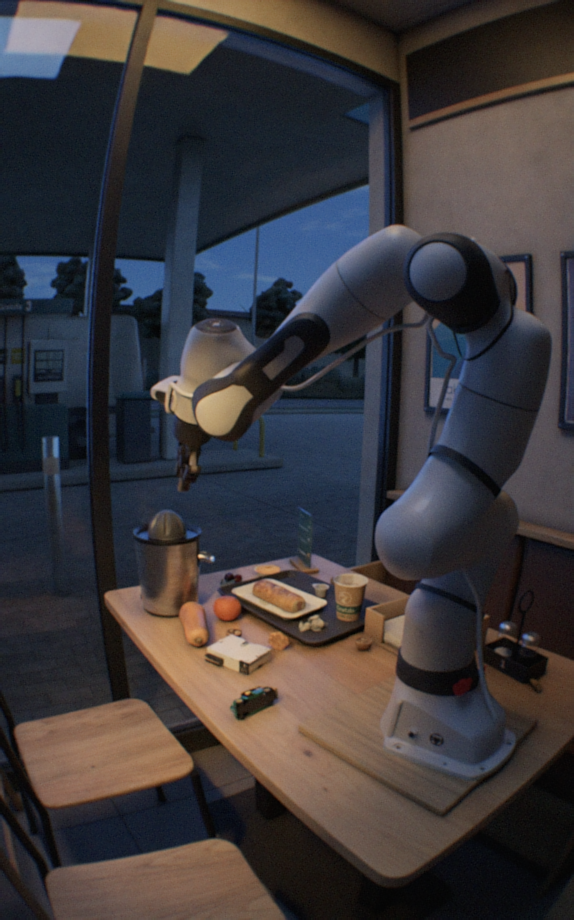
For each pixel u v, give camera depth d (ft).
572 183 4.058
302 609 4.019
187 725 5.508
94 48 5.716
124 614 3.781
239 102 8.364
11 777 4.135
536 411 1.955
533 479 4.953
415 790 1.999
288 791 2.054
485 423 1.940
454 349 5.581
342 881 3.569
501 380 1.871
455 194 5.275
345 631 3.583
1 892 2.765
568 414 4.518
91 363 4.211
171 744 3.573
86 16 3.595
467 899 3.240
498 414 1.911
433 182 5.501
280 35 4.460
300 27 4.565
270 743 2.412
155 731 3.713
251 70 7.103
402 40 5.358
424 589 2.366
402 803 1.964
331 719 2.578
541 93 4.015
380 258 2.062
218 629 3.671
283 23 4.429
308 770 2.210
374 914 3.138
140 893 2.083
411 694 2.303
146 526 4.018
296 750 2.363
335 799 2.005
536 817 3.326
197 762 5.274
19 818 3.803
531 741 2.332
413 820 1.848
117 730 3.651
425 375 5.939
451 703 2.205
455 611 2.220
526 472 5.017
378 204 6.299
